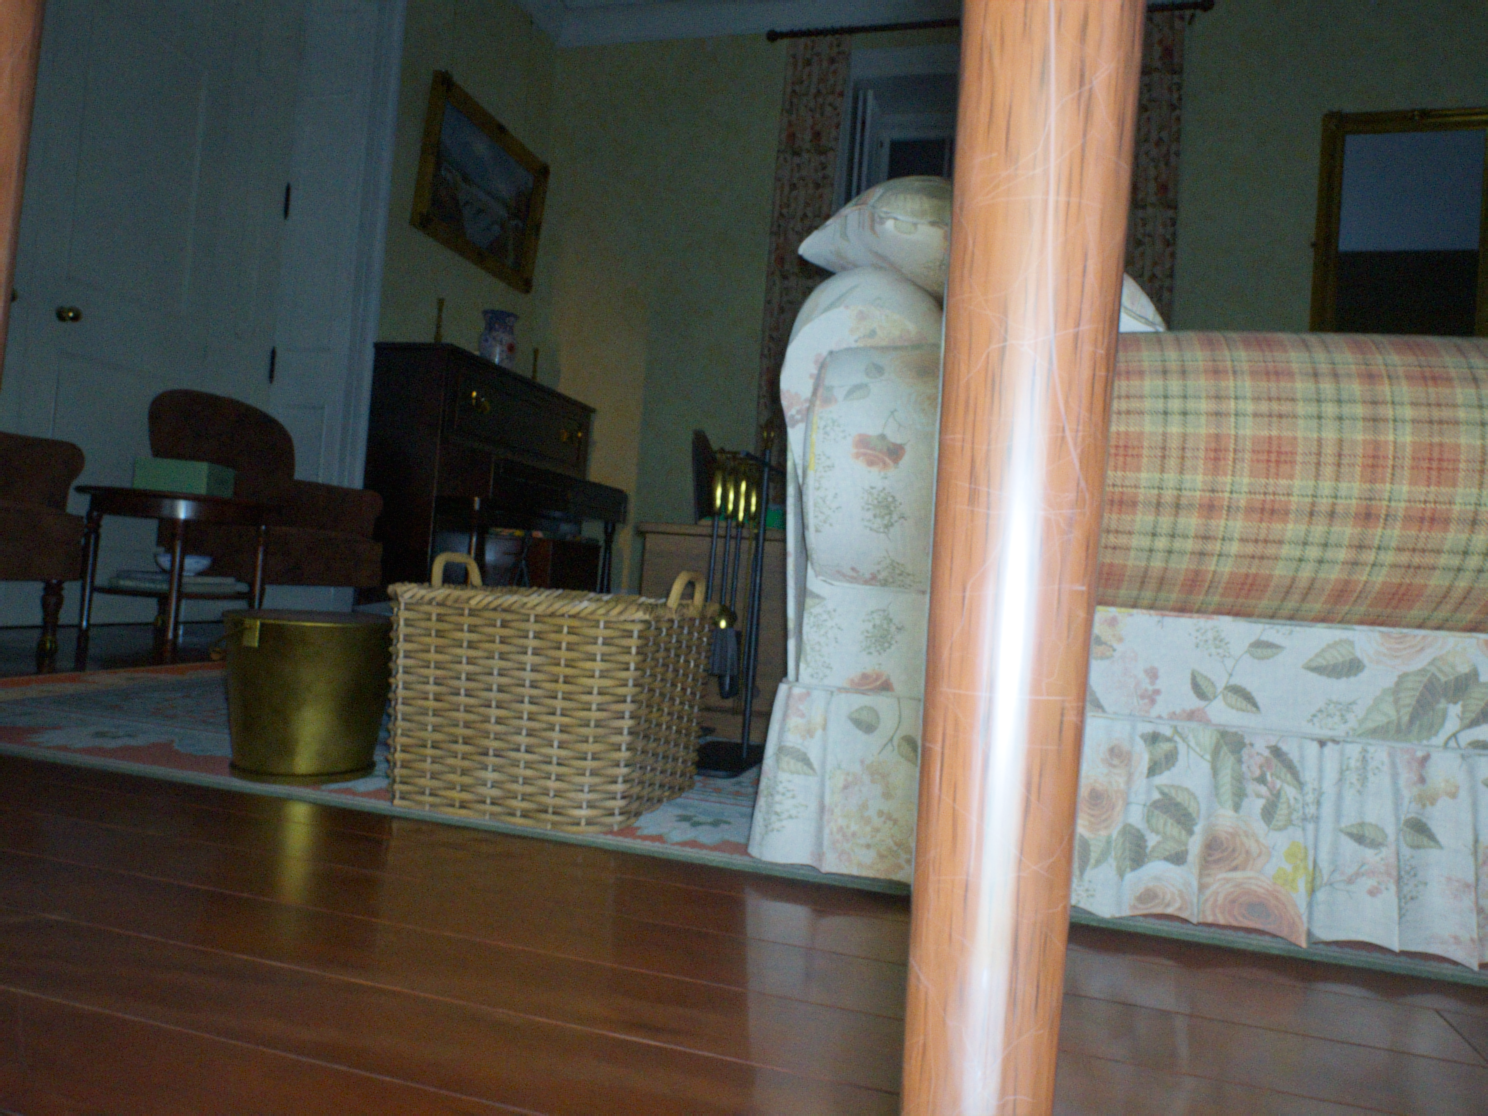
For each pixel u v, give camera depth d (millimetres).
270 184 4168
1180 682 1064
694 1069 686
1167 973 937
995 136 189
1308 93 4723
